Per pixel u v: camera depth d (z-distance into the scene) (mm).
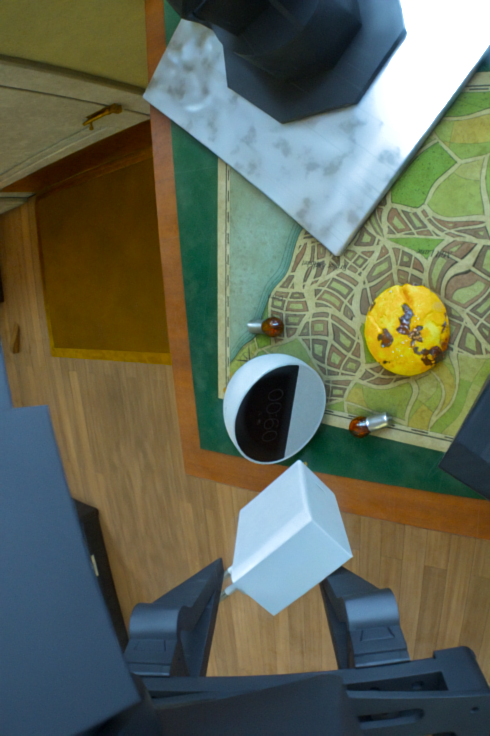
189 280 588
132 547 1932
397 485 484
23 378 2166
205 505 1589
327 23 343
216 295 568
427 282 420
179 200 569
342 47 380
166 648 155
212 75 485
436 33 343
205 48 481
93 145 1260
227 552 1583
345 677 135
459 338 414
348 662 159
